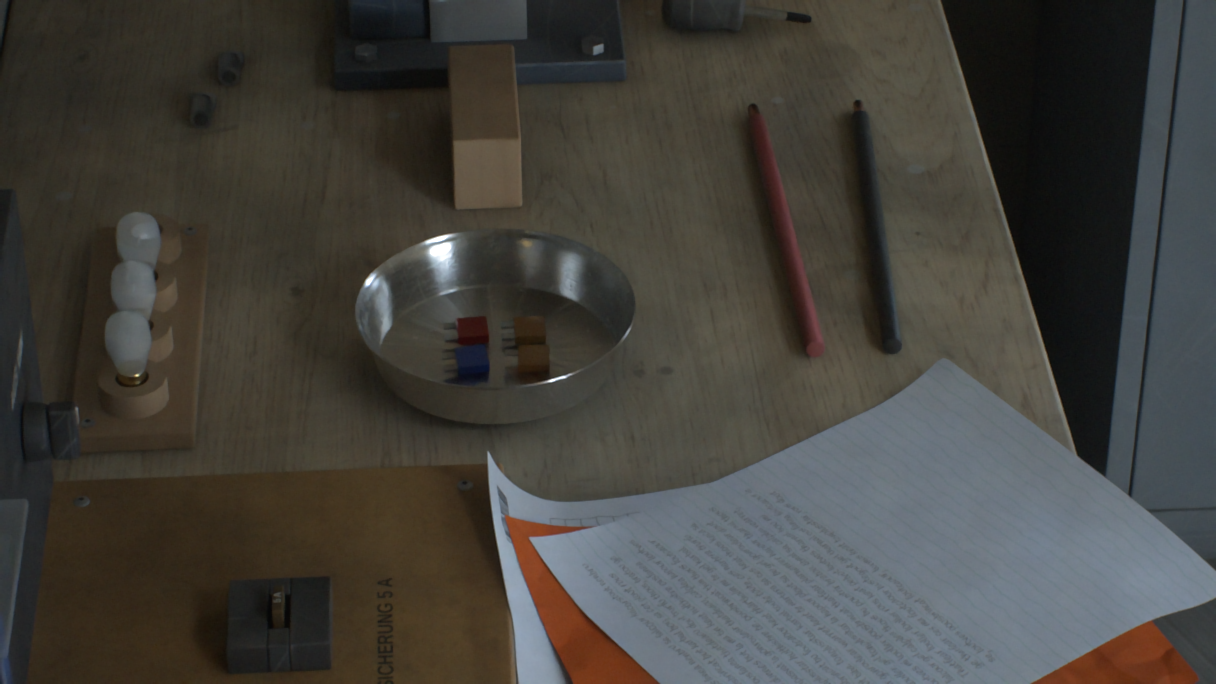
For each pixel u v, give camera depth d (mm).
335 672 1475
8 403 1442
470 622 1504
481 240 1757
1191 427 2896
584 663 1508
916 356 1732
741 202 1859
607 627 1533
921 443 1664
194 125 1924
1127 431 2894
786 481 1637
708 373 1720
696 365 1726
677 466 1652
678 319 1761
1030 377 1716
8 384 1445
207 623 1503
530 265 1761
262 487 1589
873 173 1866
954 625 1538
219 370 1722
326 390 1707
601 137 1918
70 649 1488
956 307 1770
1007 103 3216
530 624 1520
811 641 1528
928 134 1920
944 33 2020
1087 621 1541
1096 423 2952
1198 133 2717
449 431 1677
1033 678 1508
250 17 2038
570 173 1885
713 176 1882
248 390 1707
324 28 2026
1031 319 1761
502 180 1841
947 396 1690
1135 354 2845
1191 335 2837
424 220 1843
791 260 1790
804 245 1822
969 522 1606
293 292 1783
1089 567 1575
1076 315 3027
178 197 1864
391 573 1534
